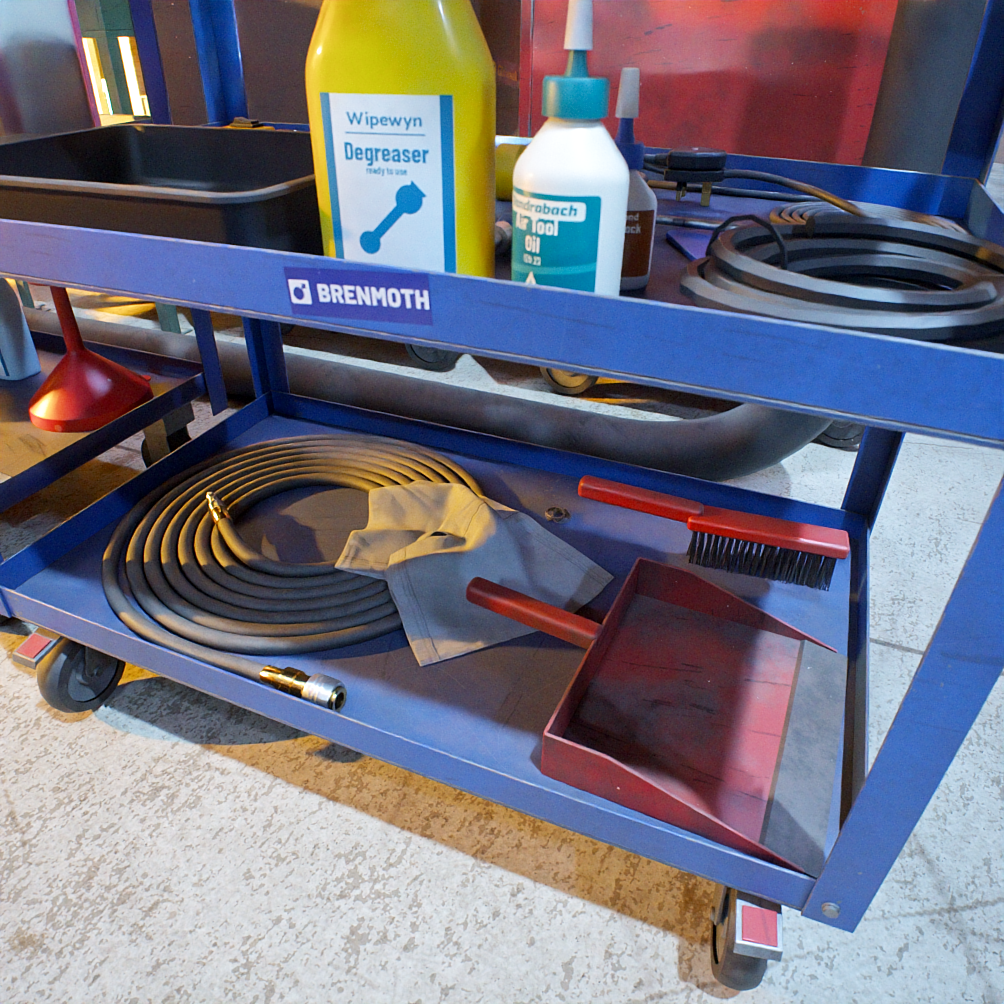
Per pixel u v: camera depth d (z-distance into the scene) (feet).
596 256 1.152
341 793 2.336
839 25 3.112
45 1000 1.795
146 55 2.768
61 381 3.191
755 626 2.343
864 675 2.063
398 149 1.236
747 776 1.880
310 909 2.022
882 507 3.763
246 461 3.088
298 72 4.148
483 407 3.975
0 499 2.650
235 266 1.291
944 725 1.206
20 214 1.560
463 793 2.346
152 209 1.411
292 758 2.443
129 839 2.180
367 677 2.166
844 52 3.156
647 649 2.264
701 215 2.041
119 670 2.646
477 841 2.207
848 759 1.941
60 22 2.548
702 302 1.145
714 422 3.570
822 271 1.357
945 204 2.119
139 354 3.706
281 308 1.300
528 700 2.104
